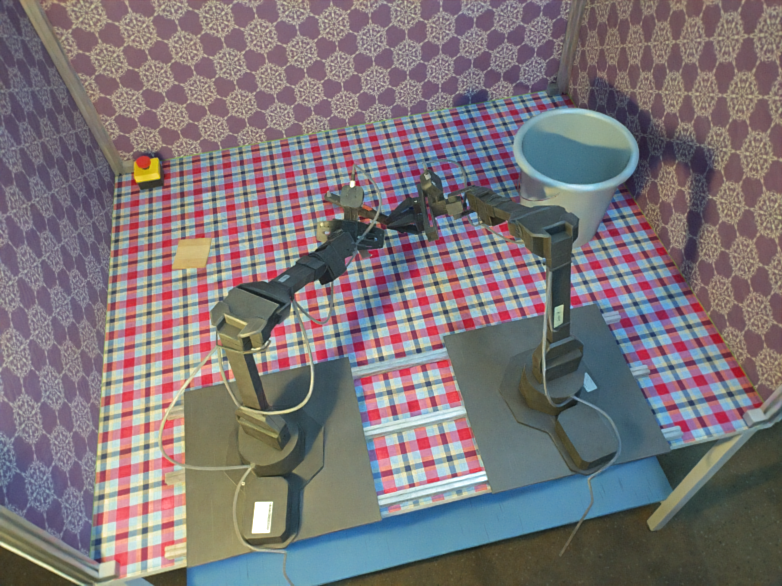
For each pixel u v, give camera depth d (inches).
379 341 60.22
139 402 57.65
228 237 69.09
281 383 56.89
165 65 67.61
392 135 77.77
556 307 47.26
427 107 79.29
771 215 49.01
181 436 55.46
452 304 62.34
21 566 81.02
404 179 73.10
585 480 74.81
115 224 71.09
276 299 41.96
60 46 63.32
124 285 65.82
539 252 44.84
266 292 42.30
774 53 45.49
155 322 62.84
